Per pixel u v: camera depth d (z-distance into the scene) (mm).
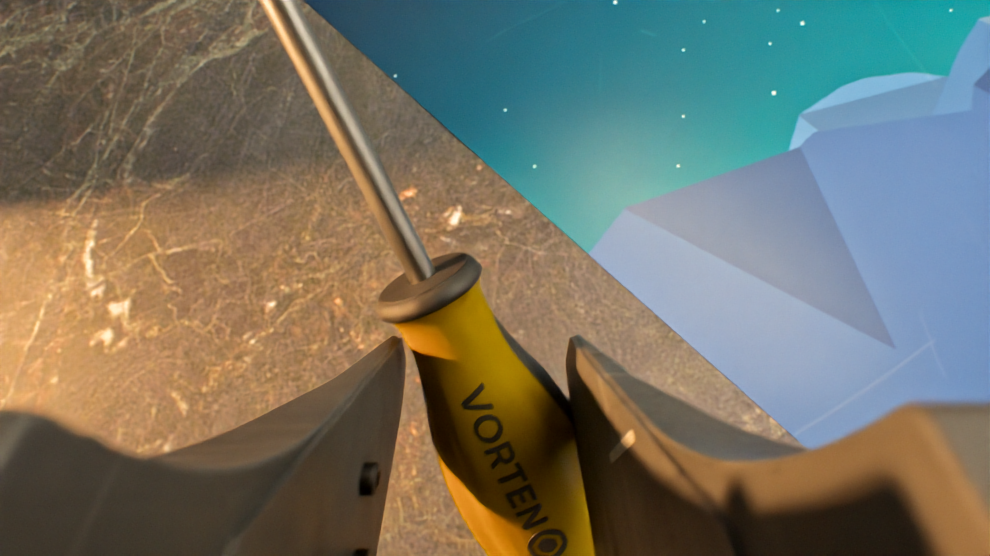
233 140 368
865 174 386
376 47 384
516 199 371
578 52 392
